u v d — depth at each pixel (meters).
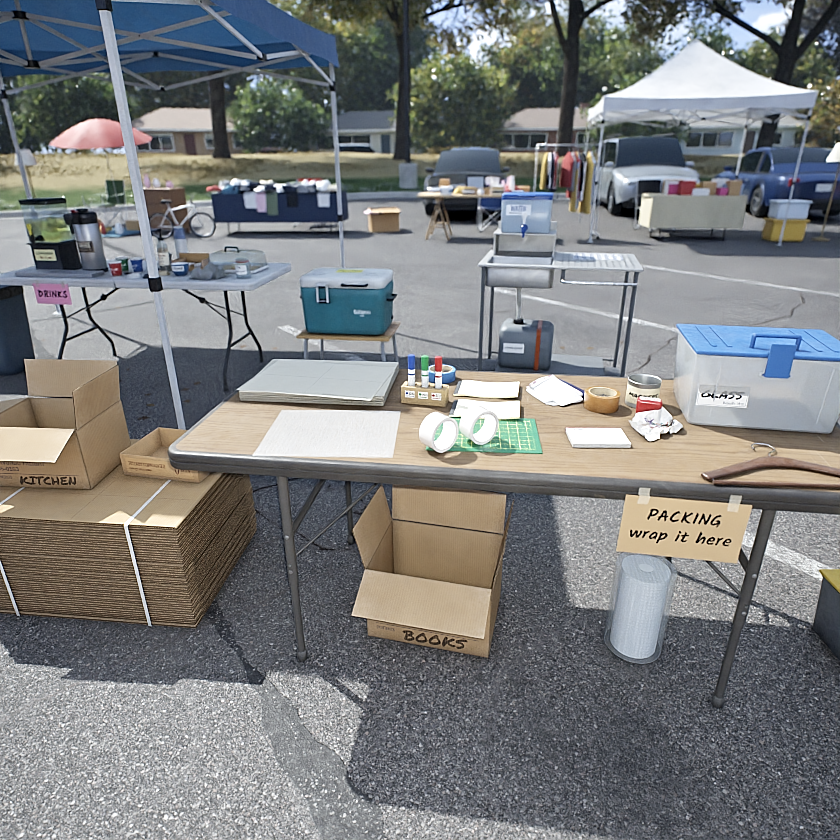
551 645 1.913
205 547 2.036
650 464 1.471
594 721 1.655
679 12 24.698
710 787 1.481
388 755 1.566
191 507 1.932
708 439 1.597
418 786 1.488
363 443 1.590
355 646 1.915
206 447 1.574
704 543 1.420
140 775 1.520
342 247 5.382
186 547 1.908
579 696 1.732
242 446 1.578
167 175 22.479
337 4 22.876
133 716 1.681
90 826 1.405
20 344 4.377
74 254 4.094
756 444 1.557
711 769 1.524
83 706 1.712
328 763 1.546
